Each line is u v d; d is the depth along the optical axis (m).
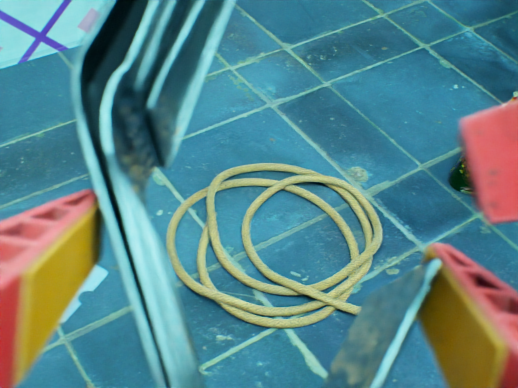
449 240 0.704
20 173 0.716
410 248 0.692
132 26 0.188
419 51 0.921
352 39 0.927
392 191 0.743
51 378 0.568
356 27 0.947
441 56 0.918
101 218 0.176
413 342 0.620
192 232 0.683
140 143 0.214
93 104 0.181
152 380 0.574
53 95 0.802
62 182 0.713
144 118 0.199
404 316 0.162
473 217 0.728
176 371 0.164
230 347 0.601
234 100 0.823
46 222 0.148
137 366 0.582
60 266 0.142
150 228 0.195
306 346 0.608
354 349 0.207
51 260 0.135
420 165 0.774
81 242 0.158
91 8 0.846
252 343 0.605
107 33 0.176
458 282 0.155
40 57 0.847
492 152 0.122
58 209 0.161
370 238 0.686
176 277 0.645
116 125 0.179
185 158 0.751
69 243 0.147
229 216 0.701
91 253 0.171
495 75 0.899
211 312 0.623
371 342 0.185
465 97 0.863
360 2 0.990
